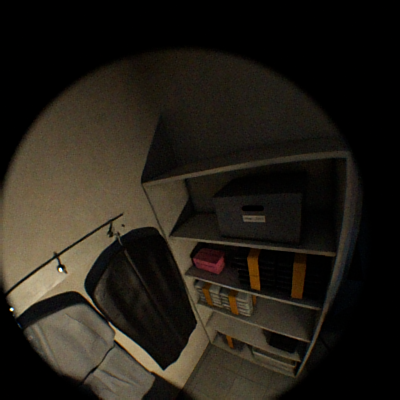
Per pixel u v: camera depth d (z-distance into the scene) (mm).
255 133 755
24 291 508
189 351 1396
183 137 981
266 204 611
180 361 1302
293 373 1149
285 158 453
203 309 1440
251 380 1316
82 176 666
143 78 839
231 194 693
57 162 585
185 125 929
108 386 699
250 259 792
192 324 1221
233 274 1045
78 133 631
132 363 810
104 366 676
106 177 750
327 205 719
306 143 548
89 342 632
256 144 781
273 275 788
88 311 640
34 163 522
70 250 636
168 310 1026
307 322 925
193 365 1471
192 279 1275
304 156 421
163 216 992
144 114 877
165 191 992
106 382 690
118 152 784
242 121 756
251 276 849
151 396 1056
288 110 623
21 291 499
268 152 577
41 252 567
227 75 667
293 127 650
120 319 747
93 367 647
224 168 580
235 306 1090
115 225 786
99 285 672
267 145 755
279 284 792
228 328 1399
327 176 657
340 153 360
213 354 1635
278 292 832
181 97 844
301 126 629
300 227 579
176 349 1106
